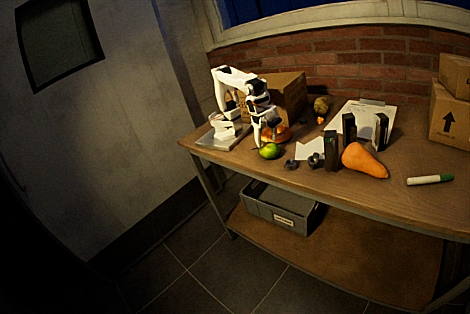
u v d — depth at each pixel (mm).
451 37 365
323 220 909
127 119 981
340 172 421
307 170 462
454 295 185
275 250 842
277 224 962
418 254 541
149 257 1168
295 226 867
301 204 1039
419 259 519
